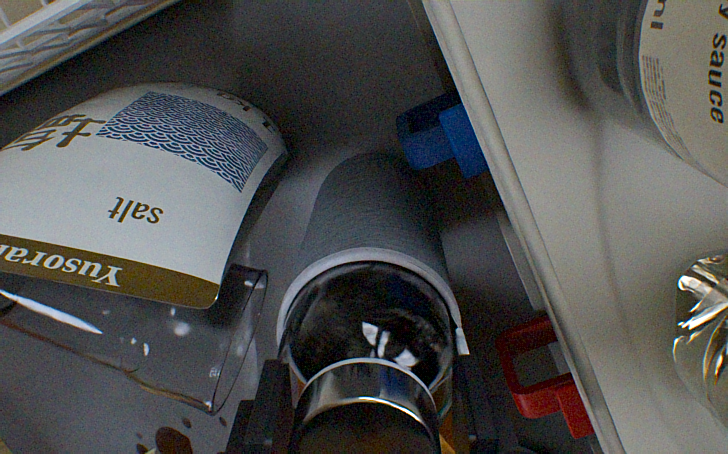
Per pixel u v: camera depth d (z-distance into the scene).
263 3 0.352
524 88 0.197
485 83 0.197
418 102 0.367
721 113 0.099
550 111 0.199
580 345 0.198
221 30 0.357
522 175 0.207
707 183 0.206
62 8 0.243
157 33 0.359
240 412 0.189
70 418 0.453
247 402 0.193
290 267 0.406
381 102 0.368
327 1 0.350
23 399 0.448
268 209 0.393
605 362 0.230
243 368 0.433
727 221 0.210
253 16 0.354
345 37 0.356
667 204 0.208
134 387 0.442
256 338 0.425
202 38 0.359
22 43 0.340
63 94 0.373
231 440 0.178
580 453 0.447
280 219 0.395
